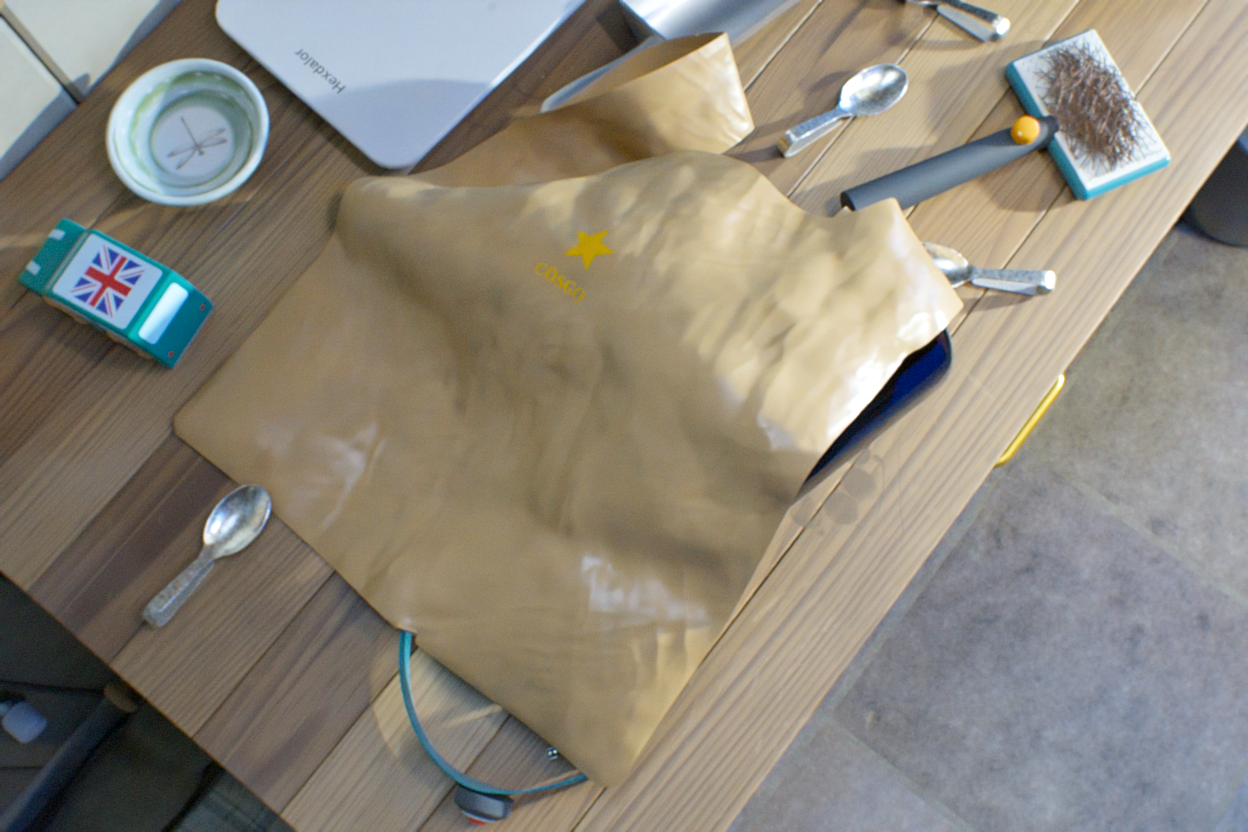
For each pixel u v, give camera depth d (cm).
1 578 106.8
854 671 156.6
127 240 75.0
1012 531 160.8
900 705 155.4
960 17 78.0
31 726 99.4
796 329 60.1
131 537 70.4
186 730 67.7
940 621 158.0
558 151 74.4
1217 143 76.0
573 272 64.3
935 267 64.4
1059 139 74.4
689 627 62.3
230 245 74.9
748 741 67.3
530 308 65.3
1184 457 163.1
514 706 65.0
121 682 88.7
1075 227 74.7
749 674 68.2
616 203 66.4
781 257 63.2
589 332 62.7
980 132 76.3
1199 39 77.8
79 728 140.9
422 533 68.0
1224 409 164.7
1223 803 152.1
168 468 71.4
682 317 61.0
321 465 70.8
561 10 76.7
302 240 74.9
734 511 59.7
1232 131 76.2
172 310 69.7
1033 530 160.9
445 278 68.8
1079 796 152.4
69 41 74.0
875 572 69.5
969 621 158.0
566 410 64.7
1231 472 162.6
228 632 69.0
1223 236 167.1
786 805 152.5
